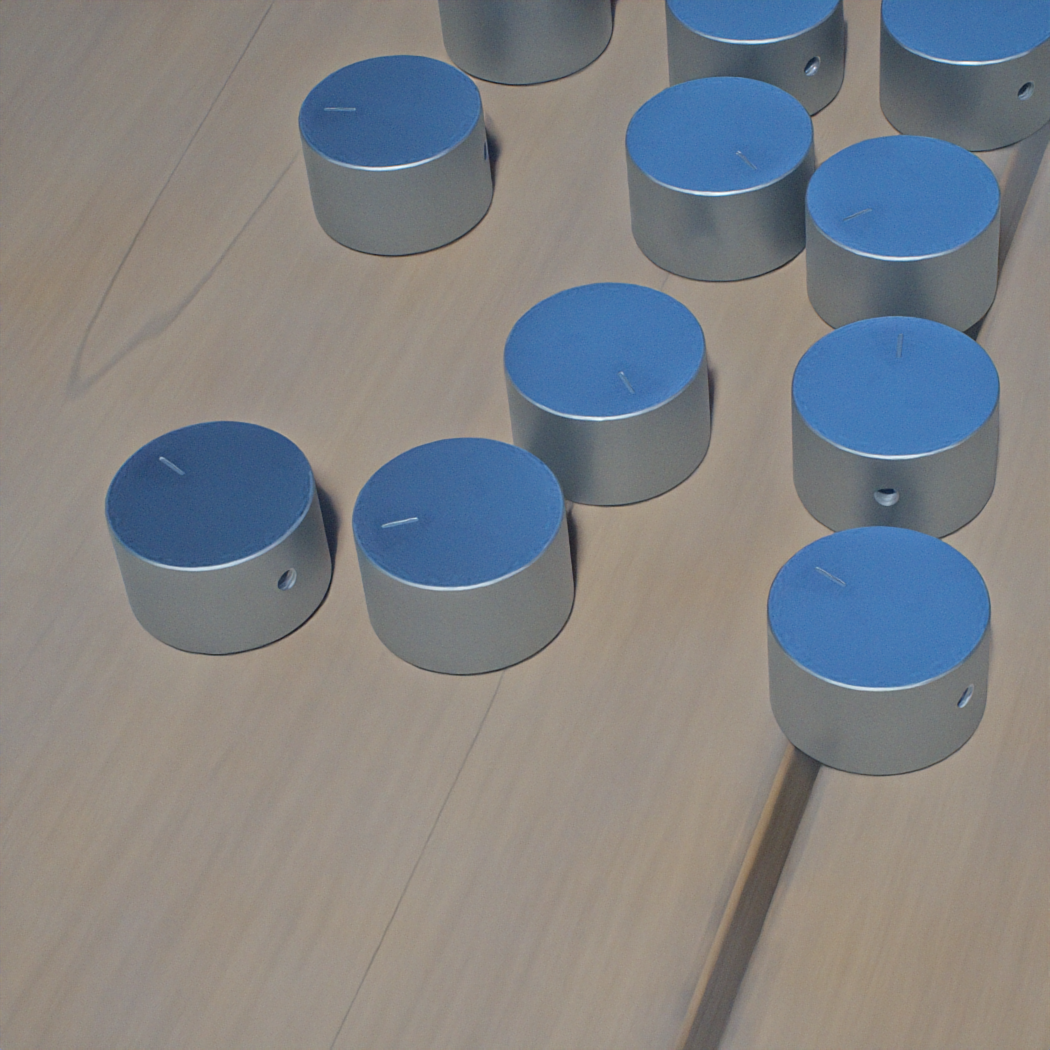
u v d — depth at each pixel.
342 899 0.373
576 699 0.393
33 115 0.491
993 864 0.370
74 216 0.472
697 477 0.421
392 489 0.396
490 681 0.397
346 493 0.424
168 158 0.480
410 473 0.398
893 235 0.425
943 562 0.380
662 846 0.375
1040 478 0.416
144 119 0.488
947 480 0.399
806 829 0.376
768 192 0.437
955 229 0.425
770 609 0.376
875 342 0.410
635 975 0.362
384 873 0.375
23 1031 0.362
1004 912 0.364
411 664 0.400
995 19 0.459
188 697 0.399
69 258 0.464
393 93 0.457
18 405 0.442
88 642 0.407
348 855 0.378
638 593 0.406
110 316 0.454
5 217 0.473
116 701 0.399
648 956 0.364
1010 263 0.448
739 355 0.438
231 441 0.405
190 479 0.400
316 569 0.403
